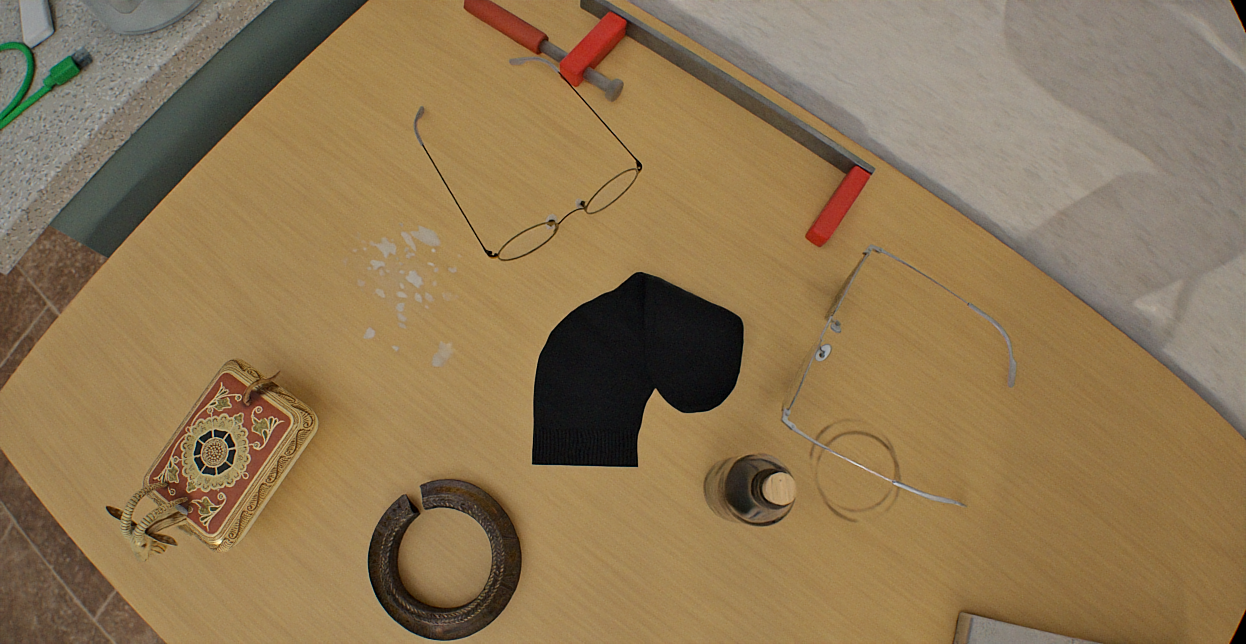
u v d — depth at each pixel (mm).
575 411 393
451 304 412
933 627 364
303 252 419
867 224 441
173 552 359
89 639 1077
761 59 474
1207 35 244
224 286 410
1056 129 355
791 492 287
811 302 422
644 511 379
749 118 462
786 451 393
